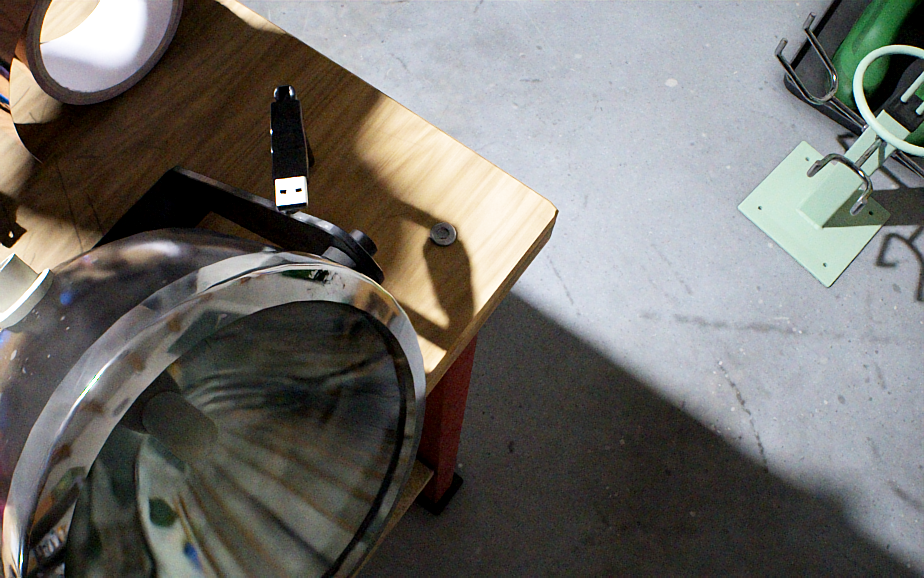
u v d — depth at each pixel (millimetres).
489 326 1241
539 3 1462
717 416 1209
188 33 439
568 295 1265
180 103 423
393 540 1125
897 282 1302
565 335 1242
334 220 403
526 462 1172
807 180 1354
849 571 1137
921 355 1260
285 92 332
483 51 1418
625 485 1167
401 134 422
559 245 1293
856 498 1175
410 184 412
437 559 1119
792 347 1253
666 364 1234
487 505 1148
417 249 400
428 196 410
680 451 1188
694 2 1484
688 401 1215
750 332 1258
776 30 1472
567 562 1126
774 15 1484
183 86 427
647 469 1177
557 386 1213
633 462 1179
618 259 1290
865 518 1165
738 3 1489
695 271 1290
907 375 1246
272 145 320
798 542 1149
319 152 416
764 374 1236
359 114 425
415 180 413
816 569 1136
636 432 1195
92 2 444
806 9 1495
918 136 1332
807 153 1373
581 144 1361
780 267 1300
